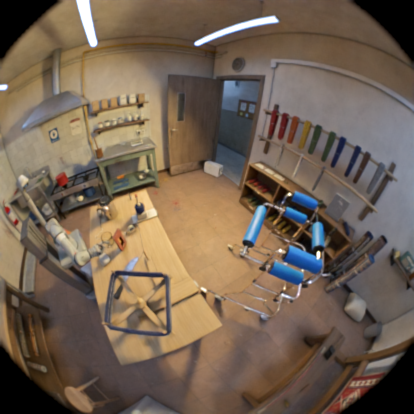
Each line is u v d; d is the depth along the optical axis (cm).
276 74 131.7
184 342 48.8
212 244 187.5
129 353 37.7
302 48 78.0
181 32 119.5
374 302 68.4
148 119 218.2
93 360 49.1
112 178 260.3
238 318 115.1
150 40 125.3
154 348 43.6
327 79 81.3
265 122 186.6
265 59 129.2
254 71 155.8
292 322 104.5
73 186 170.3
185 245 183.0
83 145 186.1
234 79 196.3
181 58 177.2
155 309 59.7
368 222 93.9
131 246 90.2
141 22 69.8
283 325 103.7
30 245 40.6
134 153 207.8
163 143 281.2
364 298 87.4
